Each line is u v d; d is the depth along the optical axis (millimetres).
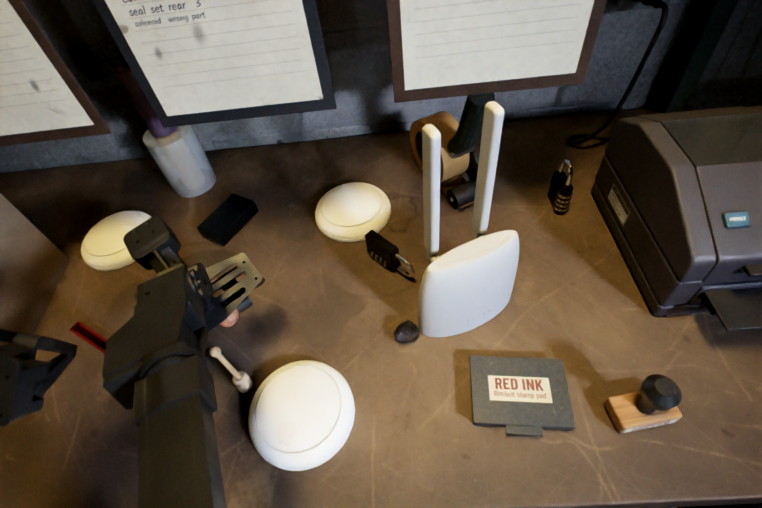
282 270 696
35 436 562
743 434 473
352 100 859
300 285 673
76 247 785
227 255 730
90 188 895
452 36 474
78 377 611
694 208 491
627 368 534
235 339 623
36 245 696
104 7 446
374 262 685
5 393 273
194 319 369
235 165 888
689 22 746
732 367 520
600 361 544
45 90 517
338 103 864
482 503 460
